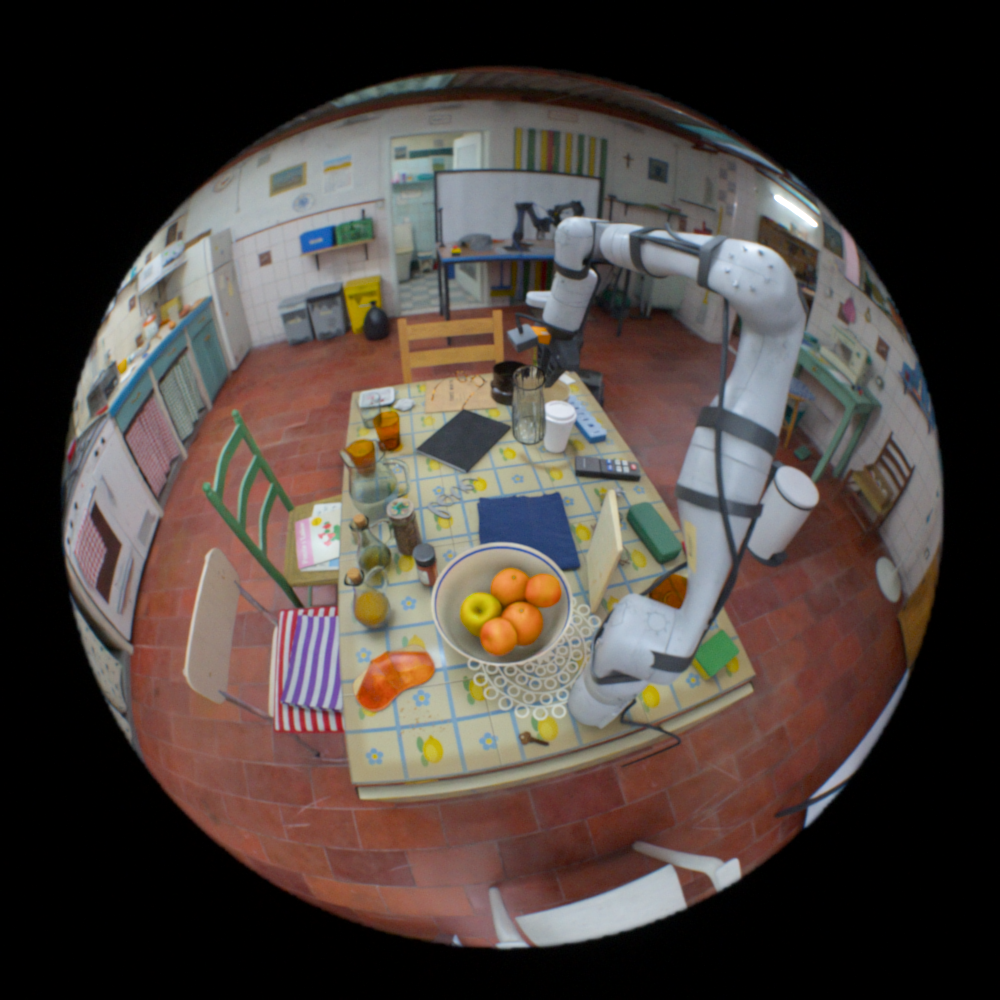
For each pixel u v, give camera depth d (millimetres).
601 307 3997
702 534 362
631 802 1058
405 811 1036
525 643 650
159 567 1612
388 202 2769
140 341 1828
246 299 3026
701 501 354
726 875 371
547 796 1094
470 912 737
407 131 2194
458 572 738
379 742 587
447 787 563
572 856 924
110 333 1307
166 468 1963
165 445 1984
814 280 3873
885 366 1494
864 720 1019
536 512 939
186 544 1735
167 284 2052
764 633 1482
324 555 1208
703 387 2889
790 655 1391
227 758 1041
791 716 1191
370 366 2952
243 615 1499
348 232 2694
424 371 2874
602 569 710
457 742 597
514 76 1338
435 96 1805
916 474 1377
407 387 1321
